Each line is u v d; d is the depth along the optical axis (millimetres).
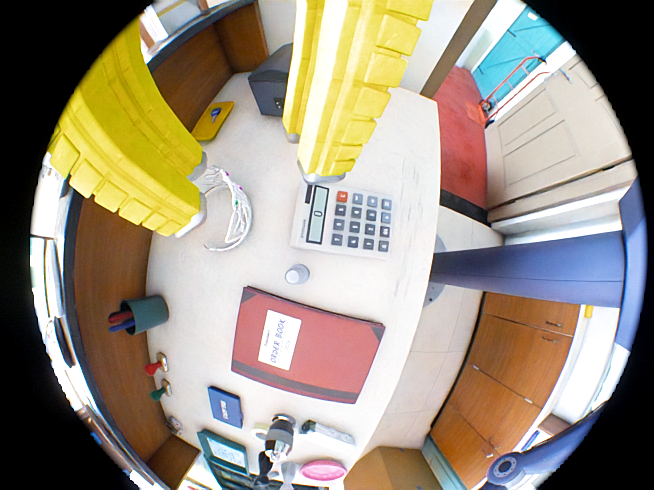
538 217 677
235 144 280
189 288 256
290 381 243
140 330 164
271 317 250
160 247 255
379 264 285
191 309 254
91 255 98
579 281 122
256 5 95
